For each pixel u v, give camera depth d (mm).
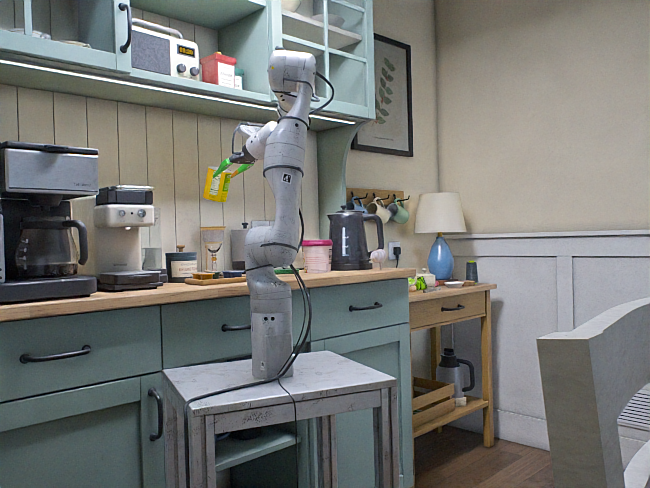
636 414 2369
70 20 1697
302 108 1284
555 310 2613
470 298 2610
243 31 1944
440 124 3040
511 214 2760
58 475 1244
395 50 2793
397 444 1196
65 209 1416
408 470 2085
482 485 2300
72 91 1661
